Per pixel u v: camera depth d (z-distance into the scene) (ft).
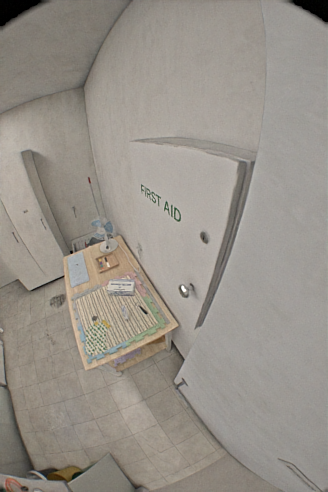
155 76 1.081
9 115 2.937
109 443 2.835
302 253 0.228
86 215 8.260
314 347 0.231
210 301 1.180
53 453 1.960
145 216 1.535
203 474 1.972
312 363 0.236
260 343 0.402
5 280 7.124
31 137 4.268
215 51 0.498
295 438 0.263
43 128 4.343
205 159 0.608
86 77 3.108
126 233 5.279
